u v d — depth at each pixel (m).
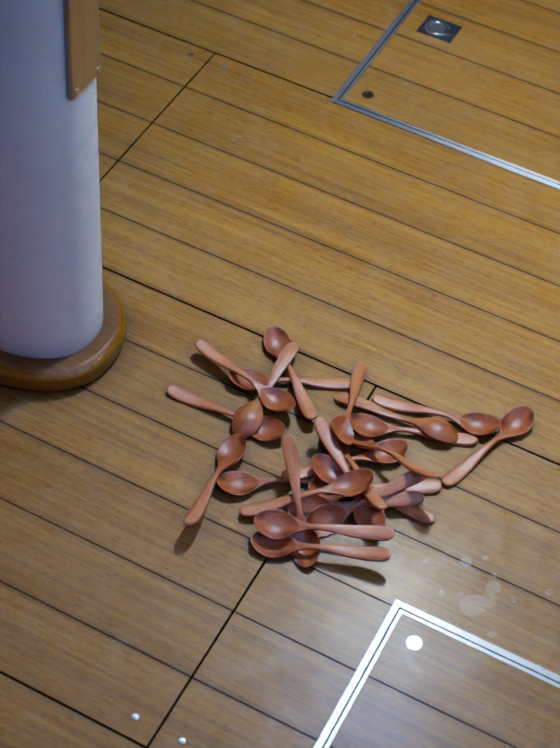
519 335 2.559
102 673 2.106
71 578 2.200
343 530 2.246
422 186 2.778
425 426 2.394
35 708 2.065
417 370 2.495
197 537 2.259
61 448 2.347
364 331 2.542
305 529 2.247
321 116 2.884
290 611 2.188
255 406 2.396
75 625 2.151
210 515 2.285
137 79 2.918
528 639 2.184
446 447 2.397
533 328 2.571
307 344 2.515
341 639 2.164
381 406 2.436
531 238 2.710
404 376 2.485
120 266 2.601
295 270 2.622
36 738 2.038
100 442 2.359
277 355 2.484
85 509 2.278
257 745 2.052
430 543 2.279
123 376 2.447
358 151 2.827
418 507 2.310
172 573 2.216
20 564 2.209
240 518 2.286
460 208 2.747
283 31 3.041
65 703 2.073
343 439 2.355
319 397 2.445
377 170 2.797
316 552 2.240
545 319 2.586
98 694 2.085
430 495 2.335
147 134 2.820
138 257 2.617
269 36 3.028
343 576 2.232
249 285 2.592
